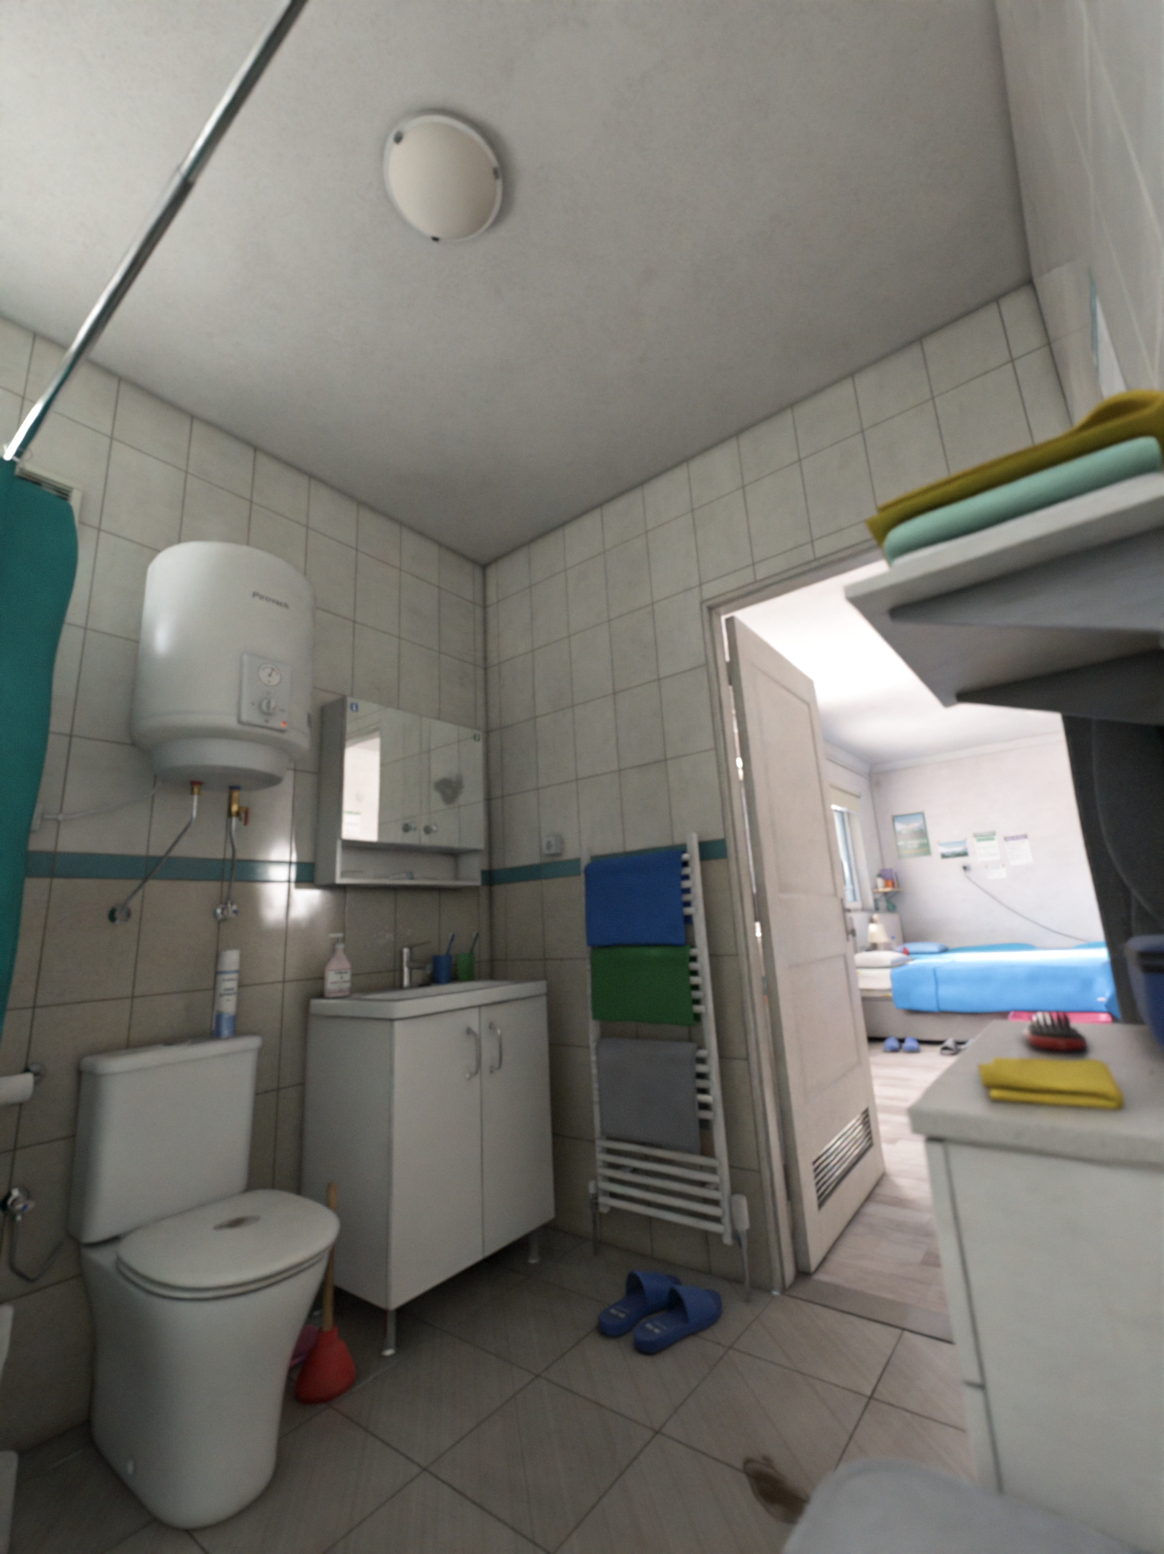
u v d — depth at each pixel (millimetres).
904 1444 1308
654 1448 1333
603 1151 2168
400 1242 1708
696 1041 2115
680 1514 1182
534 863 2657
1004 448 1833
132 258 937
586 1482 1261
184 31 1254
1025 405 1817
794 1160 2005
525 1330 1751
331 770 2218
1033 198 1418
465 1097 1953
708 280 1802
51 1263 1509
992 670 997
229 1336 1215
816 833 2759
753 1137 1958
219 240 1629
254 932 2000
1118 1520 503
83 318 1808
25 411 1788
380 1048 1836
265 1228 1381
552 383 2112
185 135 1415
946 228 1699
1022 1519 488
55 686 1724
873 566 3348
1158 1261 511
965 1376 574
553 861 2600
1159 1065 725
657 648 2450
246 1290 1217
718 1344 1650
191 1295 1204
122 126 1393
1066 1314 539
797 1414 1402
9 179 1476
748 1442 1335
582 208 1603
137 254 931
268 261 1685
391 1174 1731
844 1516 498
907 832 7633
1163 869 987
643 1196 2036
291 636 1804
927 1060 4577
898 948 6780
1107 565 653
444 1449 1362
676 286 1813
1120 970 1073
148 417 2043
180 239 1621
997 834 7089
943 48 1343
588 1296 1896
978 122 1473
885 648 4408
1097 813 1128
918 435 1983
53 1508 1271
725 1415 1411
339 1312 1887
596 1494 1233
